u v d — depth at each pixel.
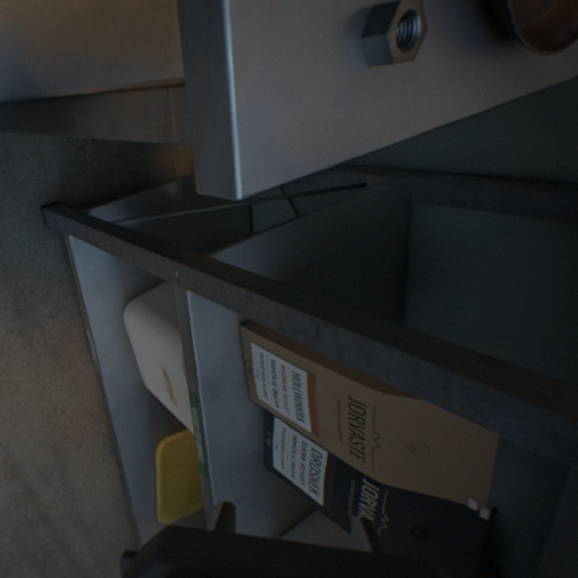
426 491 0.564
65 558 1.407
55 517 1.337
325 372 0.587
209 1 0.240
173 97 0.340
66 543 1.389
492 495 0.887
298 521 0.969
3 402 1.144
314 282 0.756
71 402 1.235
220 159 0.275
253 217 1.164
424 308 0.868
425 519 0.610
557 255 0.668
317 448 0.713
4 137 0.952
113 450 1.356
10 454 1.201
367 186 0.823
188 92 0.278
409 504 0.612
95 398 1.267
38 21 0.678
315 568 0.164
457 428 0.504
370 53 0.280
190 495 1.375
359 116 0.297
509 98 0.363
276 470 0.821
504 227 0.712
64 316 1.145
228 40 0.240
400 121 0.316
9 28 0.664
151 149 1.108
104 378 1.107
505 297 0.745
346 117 0.292
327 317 0.451
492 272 0.748
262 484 0.869
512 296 0.736
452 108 0.336
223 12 0.235
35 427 1.209
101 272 1.013
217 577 0.165
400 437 0.542
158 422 1.233
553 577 0.351
